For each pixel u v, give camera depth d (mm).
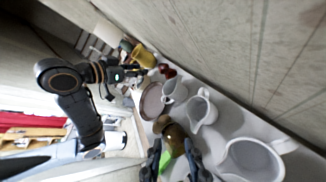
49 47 1884
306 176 147
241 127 217
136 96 606
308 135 151
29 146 2136
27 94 1048
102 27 767
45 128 2263
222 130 239
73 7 1224
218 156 227
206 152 246
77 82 199
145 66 543
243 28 70
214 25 87
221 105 260
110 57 254
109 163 1229
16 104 1887
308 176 146
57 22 2447
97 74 228
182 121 324
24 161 249
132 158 1484
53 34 2531
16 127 1981
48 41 2154
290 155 162
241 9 59
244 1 55
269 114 192
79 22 1322
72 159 313
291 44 57
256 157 183
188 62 290
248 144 196
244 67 111
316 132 126
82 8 1263
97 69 227
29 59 1434
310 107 93
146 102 498
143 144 1483
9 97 987
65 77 178
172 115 361
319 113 91
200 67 245
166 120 329
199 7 81
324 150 159
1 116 1839
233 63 120
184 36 150
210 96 289
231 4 61
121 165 1065
